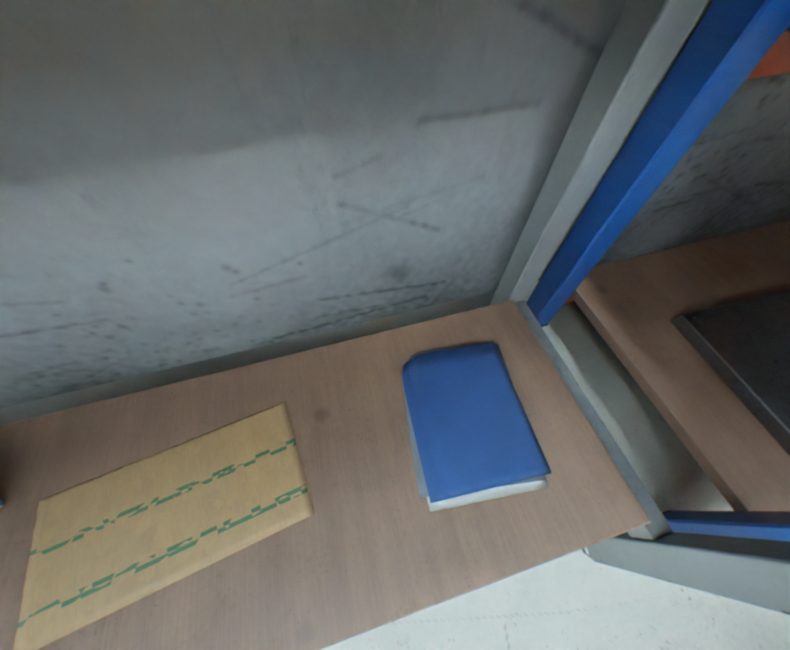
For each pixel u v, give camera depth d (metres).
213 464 0.368
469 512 0.340
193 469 0.366
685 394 0.471
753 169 0.503
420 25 0.234
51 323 0.371
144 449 0.380
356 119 0.276
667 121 0.328
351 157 0.304
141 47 0.204
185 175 0.276
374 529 0.332
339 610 0.297
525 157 0.360
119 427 0.395
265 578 0.311
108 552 0.323
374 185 0.336
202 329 0.456
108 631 0.290
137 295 0.372
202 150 0.263
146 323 0.414
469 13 0.236
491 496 0.346
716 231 0.648
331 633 0.288
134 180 0.268
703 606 0.435
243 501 0.347
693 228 0.610
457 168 0.347
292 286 0.433
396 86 0.263
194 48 0.211
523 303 0.519
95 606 0.299
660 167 0.365
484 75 0.275
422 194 0.364
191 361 0.516
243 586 0.307
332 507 0.344
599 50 0.284
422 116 0.290
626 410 0.588
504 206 0.417
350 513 0.341
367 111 0.273
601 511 0.339
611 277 0.601
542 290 0.604
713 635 0.419
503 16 0.243
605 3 0.255
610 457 0.370
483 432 0.376
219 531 0.332
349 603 0.300
